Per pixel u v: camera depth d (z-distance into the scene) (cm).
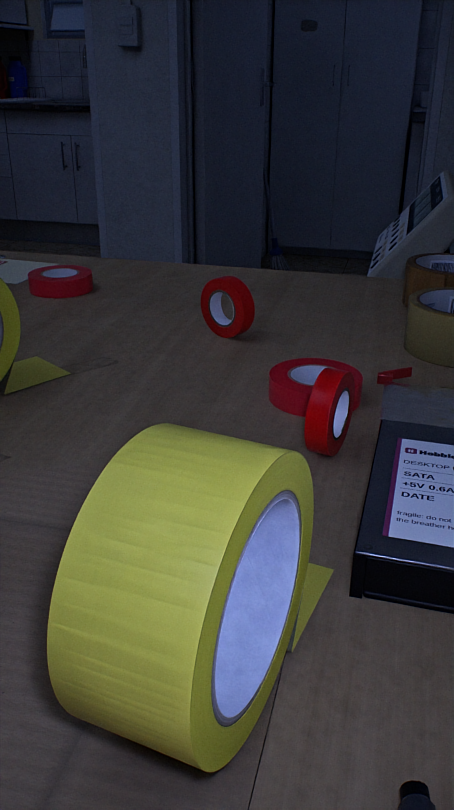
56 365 60.2
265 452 23.8
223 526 20.8
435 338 60.3
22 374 57.9
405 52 390.2
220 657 27.7
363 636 31.7
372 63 396.3
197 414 51.9
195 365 60.4
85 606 21.2
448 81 215.2
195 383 57.0
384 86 399.6
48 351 63.1
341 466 45.3
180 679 20.0
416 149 403.1
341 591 34.4
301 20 395.8
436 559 32.6
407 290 75.1
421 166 234.2
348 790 24.9
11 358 53.7
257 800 24.6
